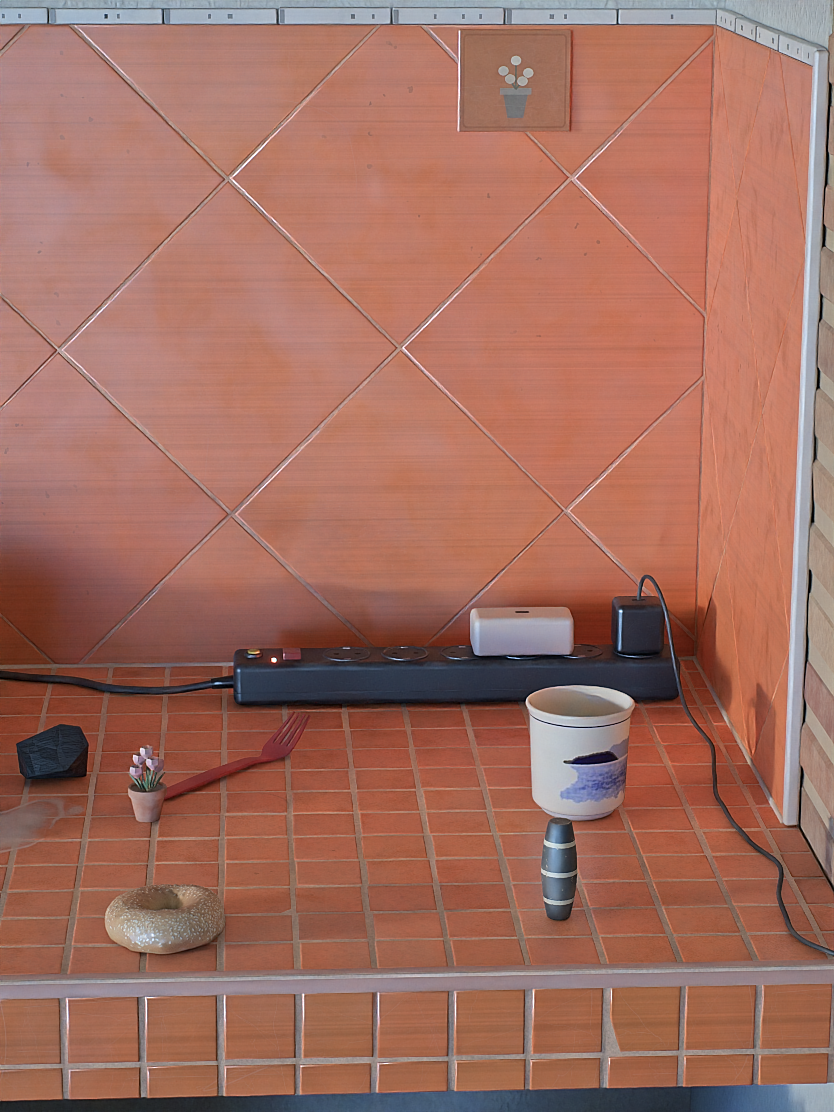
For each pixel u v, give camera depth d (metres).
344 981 1.923
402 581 2.615
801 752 2.185
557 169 2.527
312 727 2.446
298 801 2.261
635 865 2.126
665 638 2.644
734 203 2.415
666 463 2.601
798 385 2.141
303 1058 1.935
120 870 2.110
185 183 2.511
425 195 2.526
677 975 1.936
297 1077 1.938
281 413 2.568
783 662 2.213
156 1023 1.921
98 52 2.479
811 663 2.163
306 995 1.922
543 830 2.199
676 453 2.600
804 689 2.179
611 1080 1.951
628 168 2.531
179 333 2.544
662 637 2.510
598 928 2.005
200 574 2.602
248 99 2.496
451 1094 2.759
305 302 2.544
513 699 2.508
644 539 2.618
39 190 2.505
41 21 2.468
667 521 2.615
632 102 2.516
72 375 2.548
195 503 2.585
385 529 2.601
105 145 2.498
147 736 2.419
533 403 2.580
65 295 2.530
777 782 2.244
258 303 2.542
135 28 2.474
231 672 2.602
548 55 2.497
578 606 2.631
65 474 2.571
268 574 2.606
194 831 2.193
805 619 2.163
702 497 2.601
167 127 2.497
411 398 2.572
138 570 2.597
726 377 2.463
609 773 2.203
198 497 2.583
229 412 2.565
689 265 2.556
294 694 2.494
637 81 2.512
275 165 2.512
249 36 2.482
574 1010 1.936
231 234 2.525
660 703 2.517
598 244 2.547
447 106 2.508
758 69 2.294
